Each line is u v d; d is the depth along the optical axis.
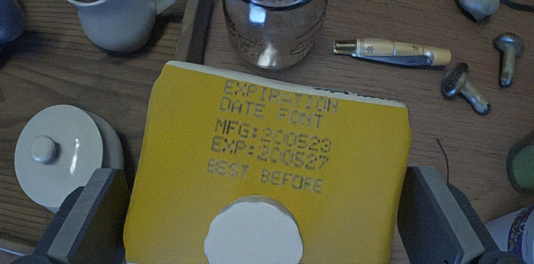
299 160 0.098
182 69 0.102
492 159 0.375
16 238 0.335
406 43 0.387
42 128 0.295
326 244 0.095
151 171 0.098
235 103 0.101
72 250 0.076
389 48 0.383
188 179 0.097
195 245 0.096
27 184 0.287
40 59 0.391
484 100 0.373
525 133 0.383
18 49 0.394
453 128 0.383
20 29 0.341
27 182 0.287
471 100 0.380
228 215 0.086
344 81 0.394
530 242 0.246
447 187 0.095
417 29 0.411
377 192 0.096
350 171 0.097
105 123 0.329
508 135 0.382
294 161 0.098
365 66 0.398
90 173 0.291
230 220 0.086
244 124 0.100
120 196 0.105
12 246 0.306
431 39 0.408
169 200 0.097
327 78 0.394
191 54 0.349
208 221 0.097
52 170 0.285
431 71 0.398
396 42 0.386
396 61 0.388
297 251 0.086
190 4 0.347
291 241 0.086
